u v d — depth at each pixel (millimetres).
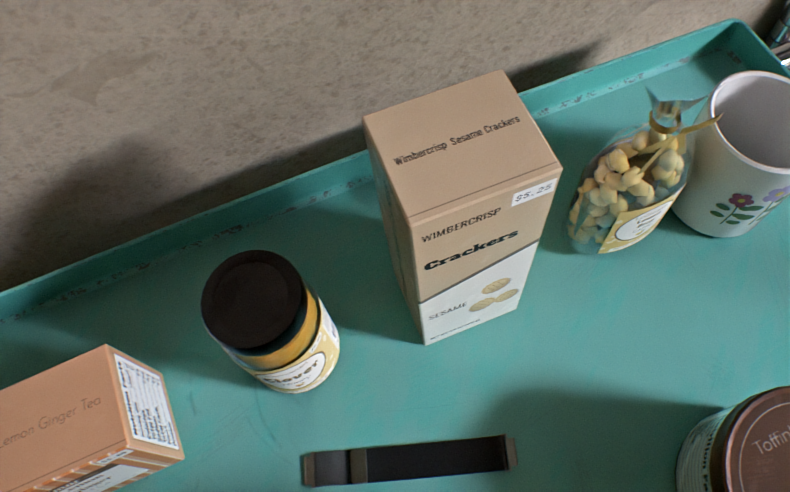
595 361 394
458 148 255
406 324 414
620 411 379
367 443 380
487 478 366
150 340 419
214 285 310
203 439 386
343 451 378
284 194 445
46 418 320
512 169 249
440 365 400
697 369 387
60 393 326
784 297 405
